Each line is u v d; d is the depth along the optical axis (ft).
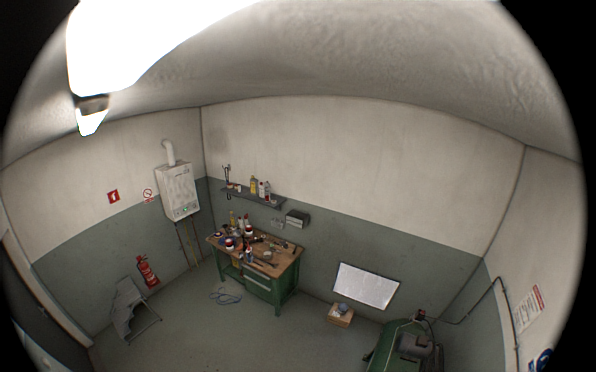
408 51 0.966
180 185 7.412
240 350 6.277
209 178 9.533
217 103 7.173
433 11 0.371
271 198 7.275
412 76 1.586
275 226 7.988
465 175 3.642
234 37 1.028
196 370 5.179
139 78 1.460
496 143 2.762
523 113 0.841
